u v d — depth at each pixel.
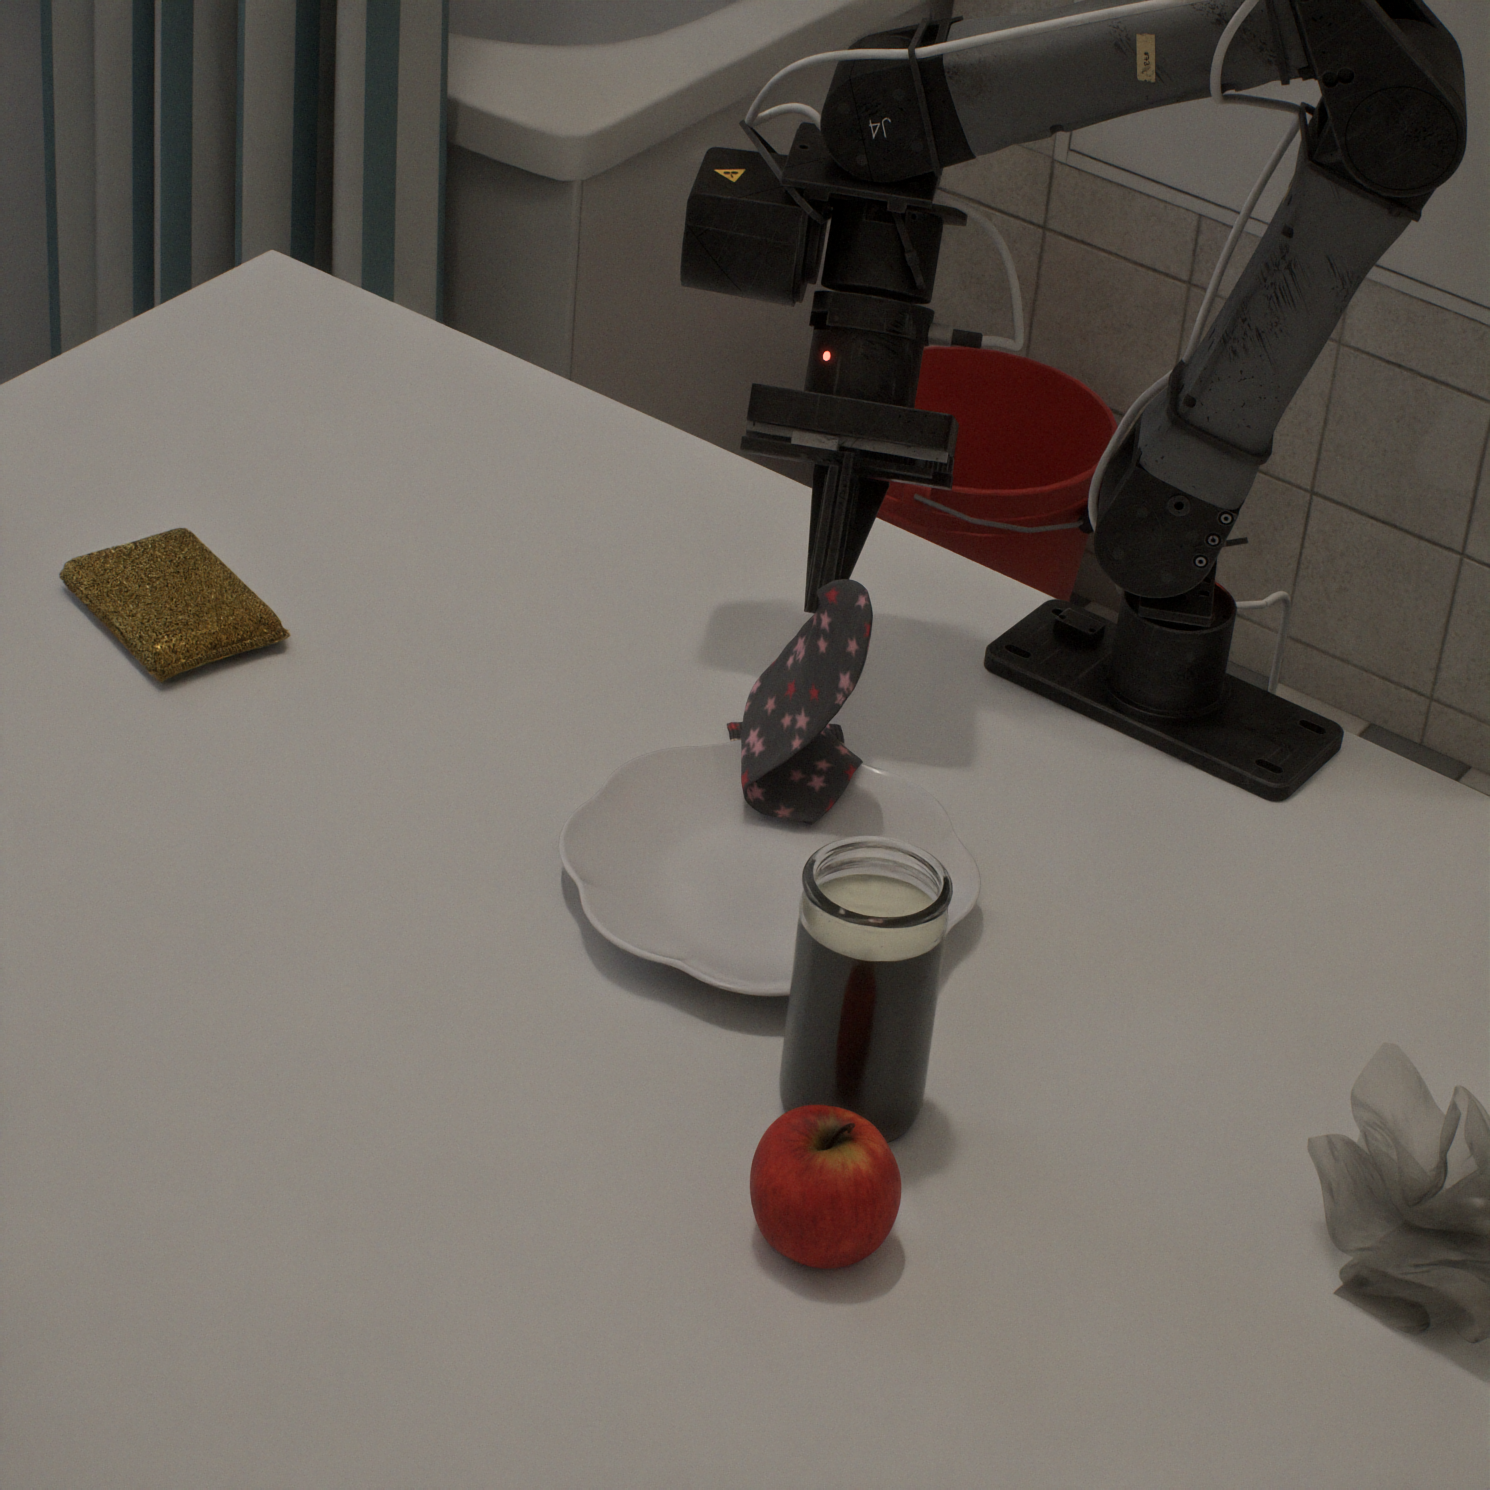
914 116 1.740
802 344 3.237
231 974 1.684
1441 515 3.108
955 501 3.063
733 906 1.746
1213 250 3.125
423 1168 1.586
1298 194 1.728
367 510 2.026
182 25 2.726
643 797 1.798
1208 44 1.688
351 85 2.675
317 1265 1.530
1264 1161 1.635
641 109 2.851
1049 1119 1.647
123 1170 1.568
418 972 1.697
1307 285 1.751
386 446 2.085
